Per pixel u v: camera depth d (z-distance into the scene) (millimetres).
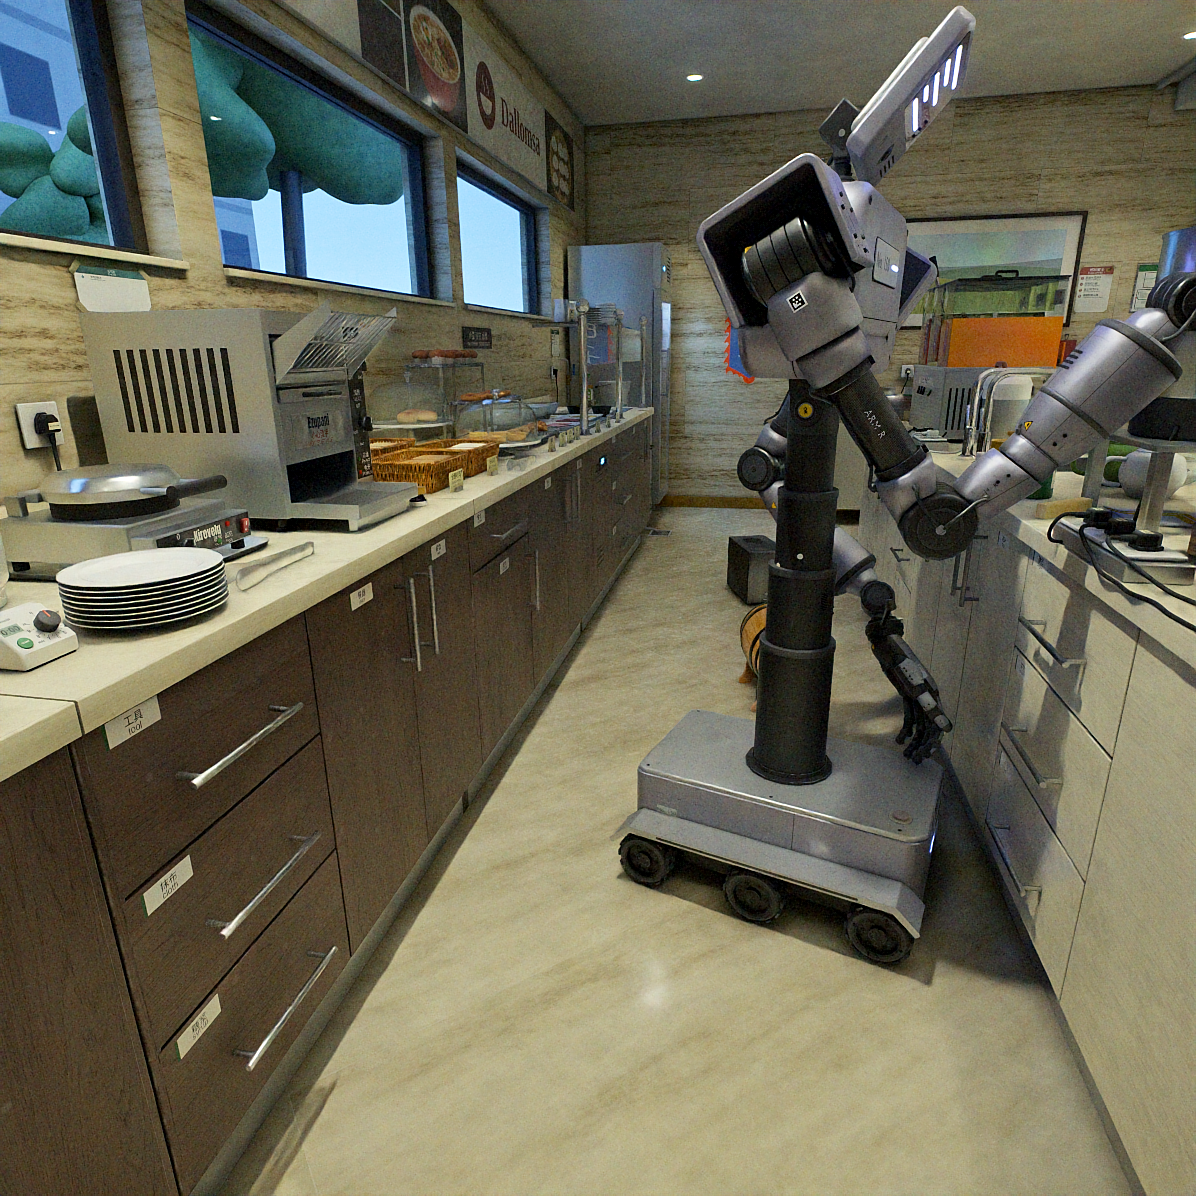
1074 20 3995
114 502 1255
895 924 1569
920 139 5334
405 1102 1337
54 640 913
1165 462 1397
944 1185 1193
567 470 2907
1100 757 1227
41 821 795
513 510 2286
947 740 2157
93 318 1502
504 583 2238
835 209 1133
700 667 3162
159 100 1788
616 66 4549
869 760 1882
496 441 2399
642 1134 1277
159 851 959
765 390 6041
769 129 5504
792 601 1681
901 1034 1457
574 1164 1231
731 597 4055
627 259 5263
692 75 4701
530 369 4736
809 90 5016
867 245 1231
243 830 1120
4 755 731
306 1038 1426
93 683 849
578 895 1842
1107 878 1182
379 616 1496
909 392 3823
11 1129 780
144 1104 956
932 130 5304
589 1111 1317
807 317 1198
